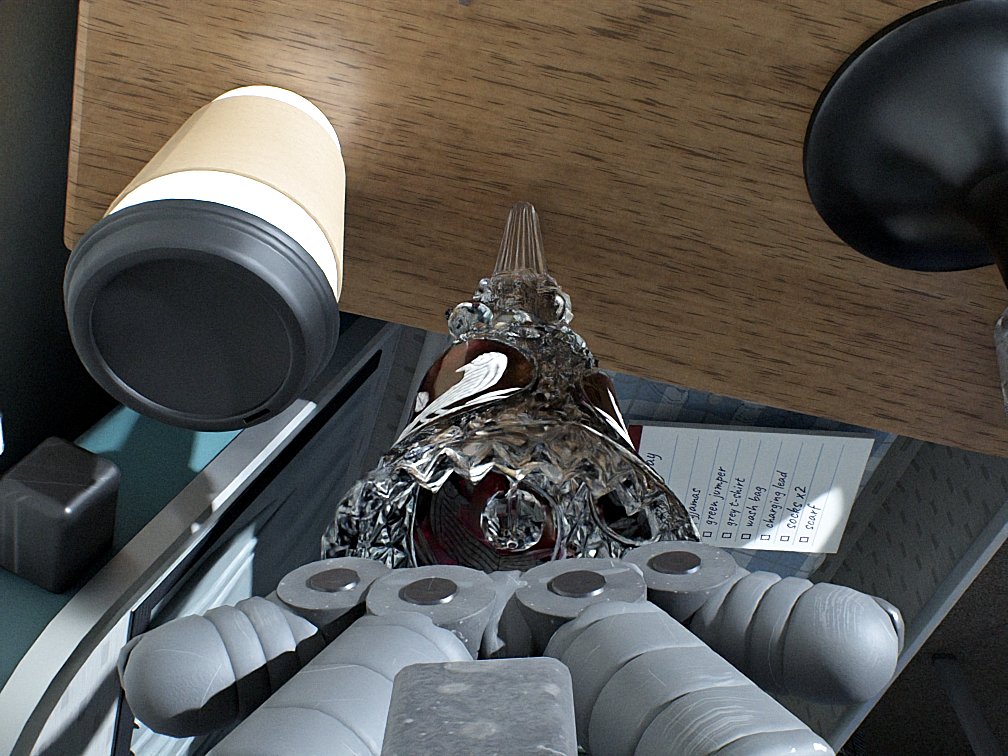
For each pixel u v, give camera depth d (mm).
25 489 346
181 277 285
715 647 163
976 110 344
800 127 372
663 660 144
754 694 138
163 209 283
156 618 470
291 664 163
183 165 303
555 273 407
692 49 357
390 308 417
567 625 157
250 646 161
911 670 1706
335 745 134
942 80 347
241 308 290
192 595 501
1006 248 314
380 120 373
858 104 358
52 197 483
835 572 922
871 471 804
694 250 400
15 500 346
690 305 414
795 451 756
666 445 755
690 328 420
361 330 505
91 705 452
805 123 371
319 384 470
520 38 355
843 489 776
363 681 144
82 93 369
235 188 297
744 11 349
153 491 407
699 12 350
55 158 473
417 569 172
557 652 155
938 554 792
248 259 281
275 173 310
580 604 160
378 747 138
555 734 89
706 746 129
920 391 436
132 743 518
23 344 494
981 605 1617
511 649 161
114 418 437
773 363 429
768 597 162
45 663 350
